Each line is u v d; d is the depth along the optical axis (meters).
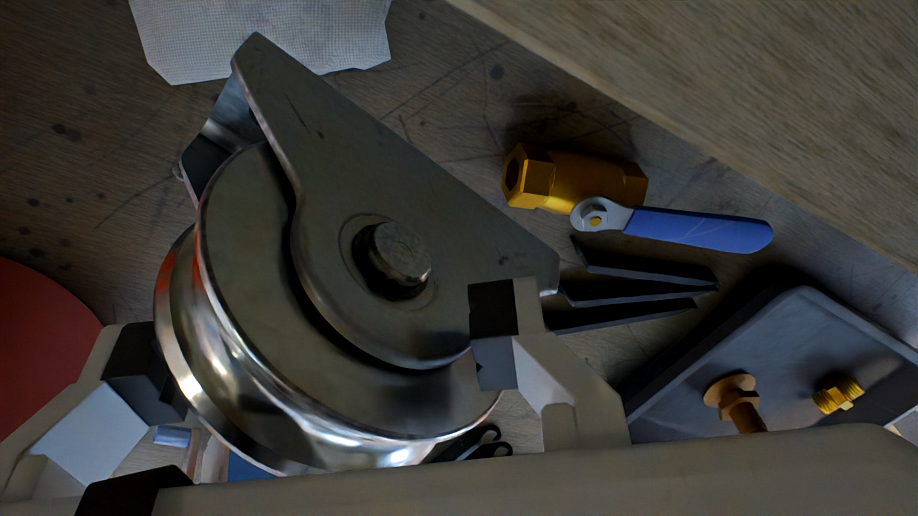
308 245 0.128
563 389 0.111
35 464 0.116
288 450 0.132
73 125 0.286
